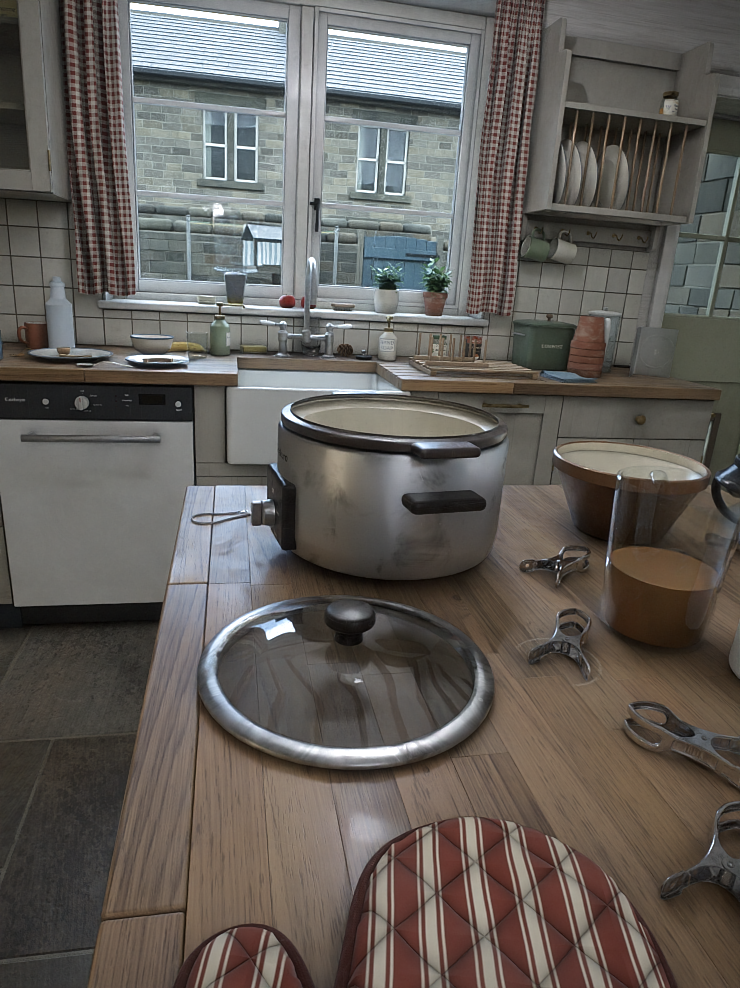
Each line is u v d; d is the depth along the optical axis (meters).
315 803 0.405
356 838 0.381
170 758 0.434
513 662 0.571
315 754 0.433
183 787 0.411
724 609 0.692
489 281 2.660
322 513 0.673
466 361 2.486
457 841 0.352
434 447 0.615
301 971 0.291
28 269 2.374
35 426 1.985
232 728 0.454
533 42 2.391
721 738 0.466
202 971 0.277
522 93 2.426
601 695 0.532
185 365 2.144
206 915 0.329
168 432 2.067
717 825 0.381
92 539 2.131
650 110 2.604
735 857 0.383
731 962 0.320
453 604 0.668
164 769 0.424
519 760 0.453
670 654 0.599
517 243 2.598
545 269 2.737
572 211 2.436
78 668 2.054
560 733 0.483
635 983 0.282
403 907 0.313
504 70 2.389
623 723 0.489
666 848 0.387
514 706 0.511
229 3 2.387
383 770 0.436
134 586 2.211
